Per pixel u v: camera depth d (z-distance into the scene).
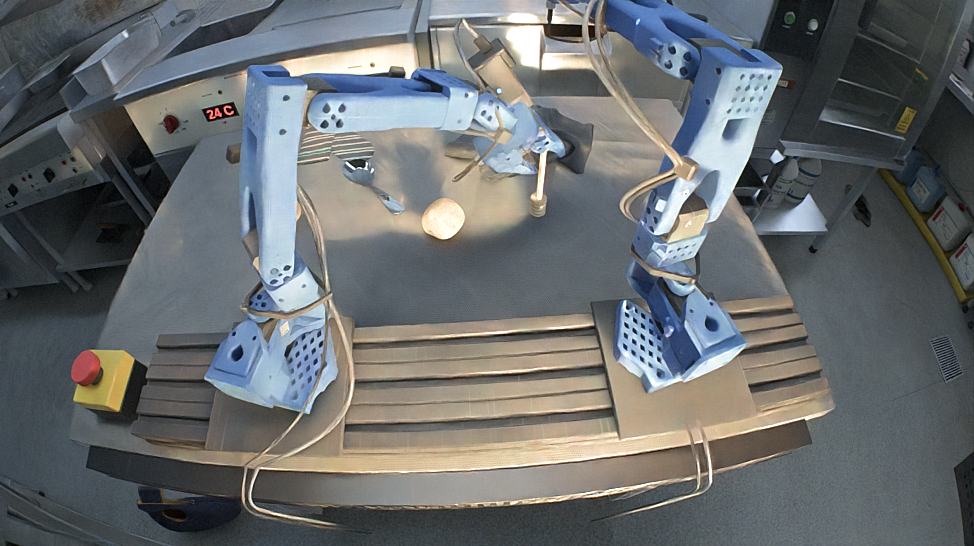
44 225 1.293
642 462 0.341
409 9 0.821
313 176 0.588
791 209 1.464
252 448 0.311
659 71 0.843
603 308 0.381
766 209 1.464
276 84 0.191
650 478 0.331
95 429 0.355
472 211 0.527
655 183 0.252
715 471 0.353
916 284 1.383
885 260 1.478
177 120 0.850
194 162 0.644
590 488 0.331
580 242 0.490
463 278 0.465
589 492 0.329
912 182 1.664
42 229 1.281
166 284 0.479
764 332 0.362
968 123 1.299
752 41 0.750
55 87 1.019
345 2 0.895
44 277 1.307
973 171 1.352
